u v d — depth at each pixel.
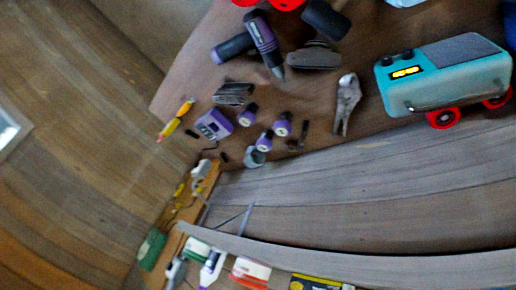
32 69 0.896
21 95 0.822
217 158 1.044
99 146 1.259
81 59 1.232
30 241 0.696
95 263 0.988
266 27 0.373
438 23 0.246
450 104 0.209
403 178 0.382
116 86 1.456
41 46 0.951
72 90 1.153
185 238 0.895
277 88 0.544
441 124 0.334
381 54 0.354
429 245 0.250
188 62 0.575
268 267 0.365
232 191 0.936
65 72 1.116
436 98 0.242
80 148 1.139
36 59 0.921
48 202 0.873
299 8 0.348
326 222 0.465
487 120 0.269
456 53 0.207
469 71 0.183
